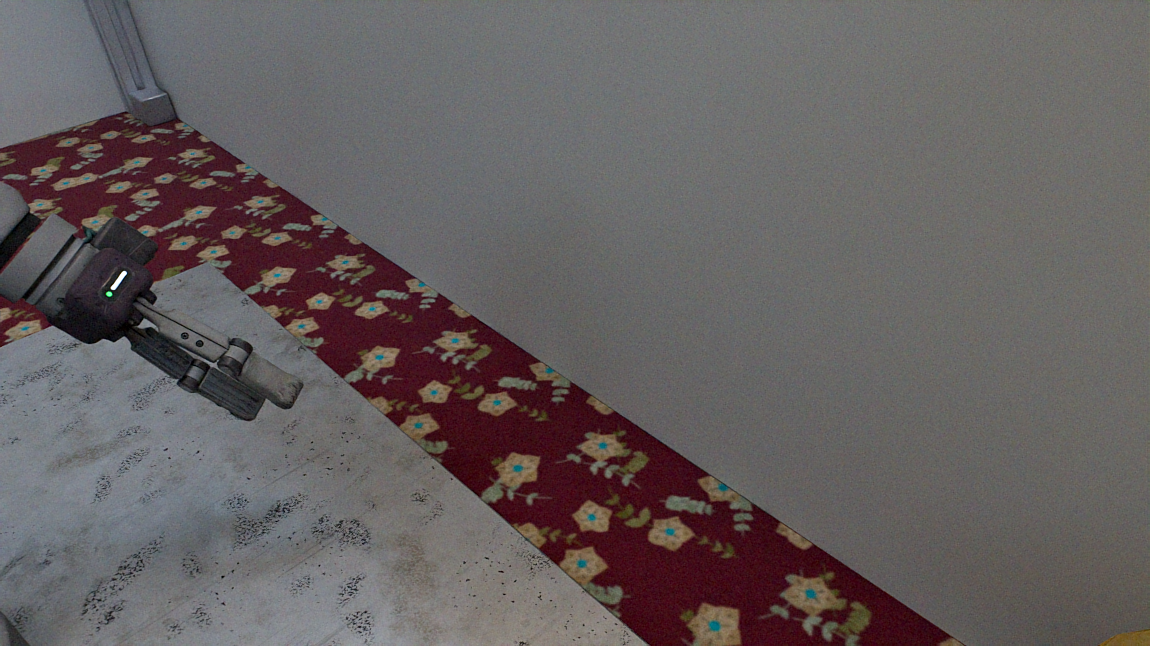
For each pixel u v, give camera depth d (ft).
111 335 1.315
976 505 1.314
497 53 1.675
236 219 2.778
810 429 1.515
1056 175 0.990
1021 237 1.057
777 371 1.508
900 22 1.042
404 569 1.570
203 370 1.487
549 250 1.872
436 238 2.252
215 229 2.728
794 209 1.305
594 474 1.831
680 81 1.354
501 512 1.751
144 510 1.700
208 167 3.097
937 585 1.462
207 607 1.513
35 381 2.036
